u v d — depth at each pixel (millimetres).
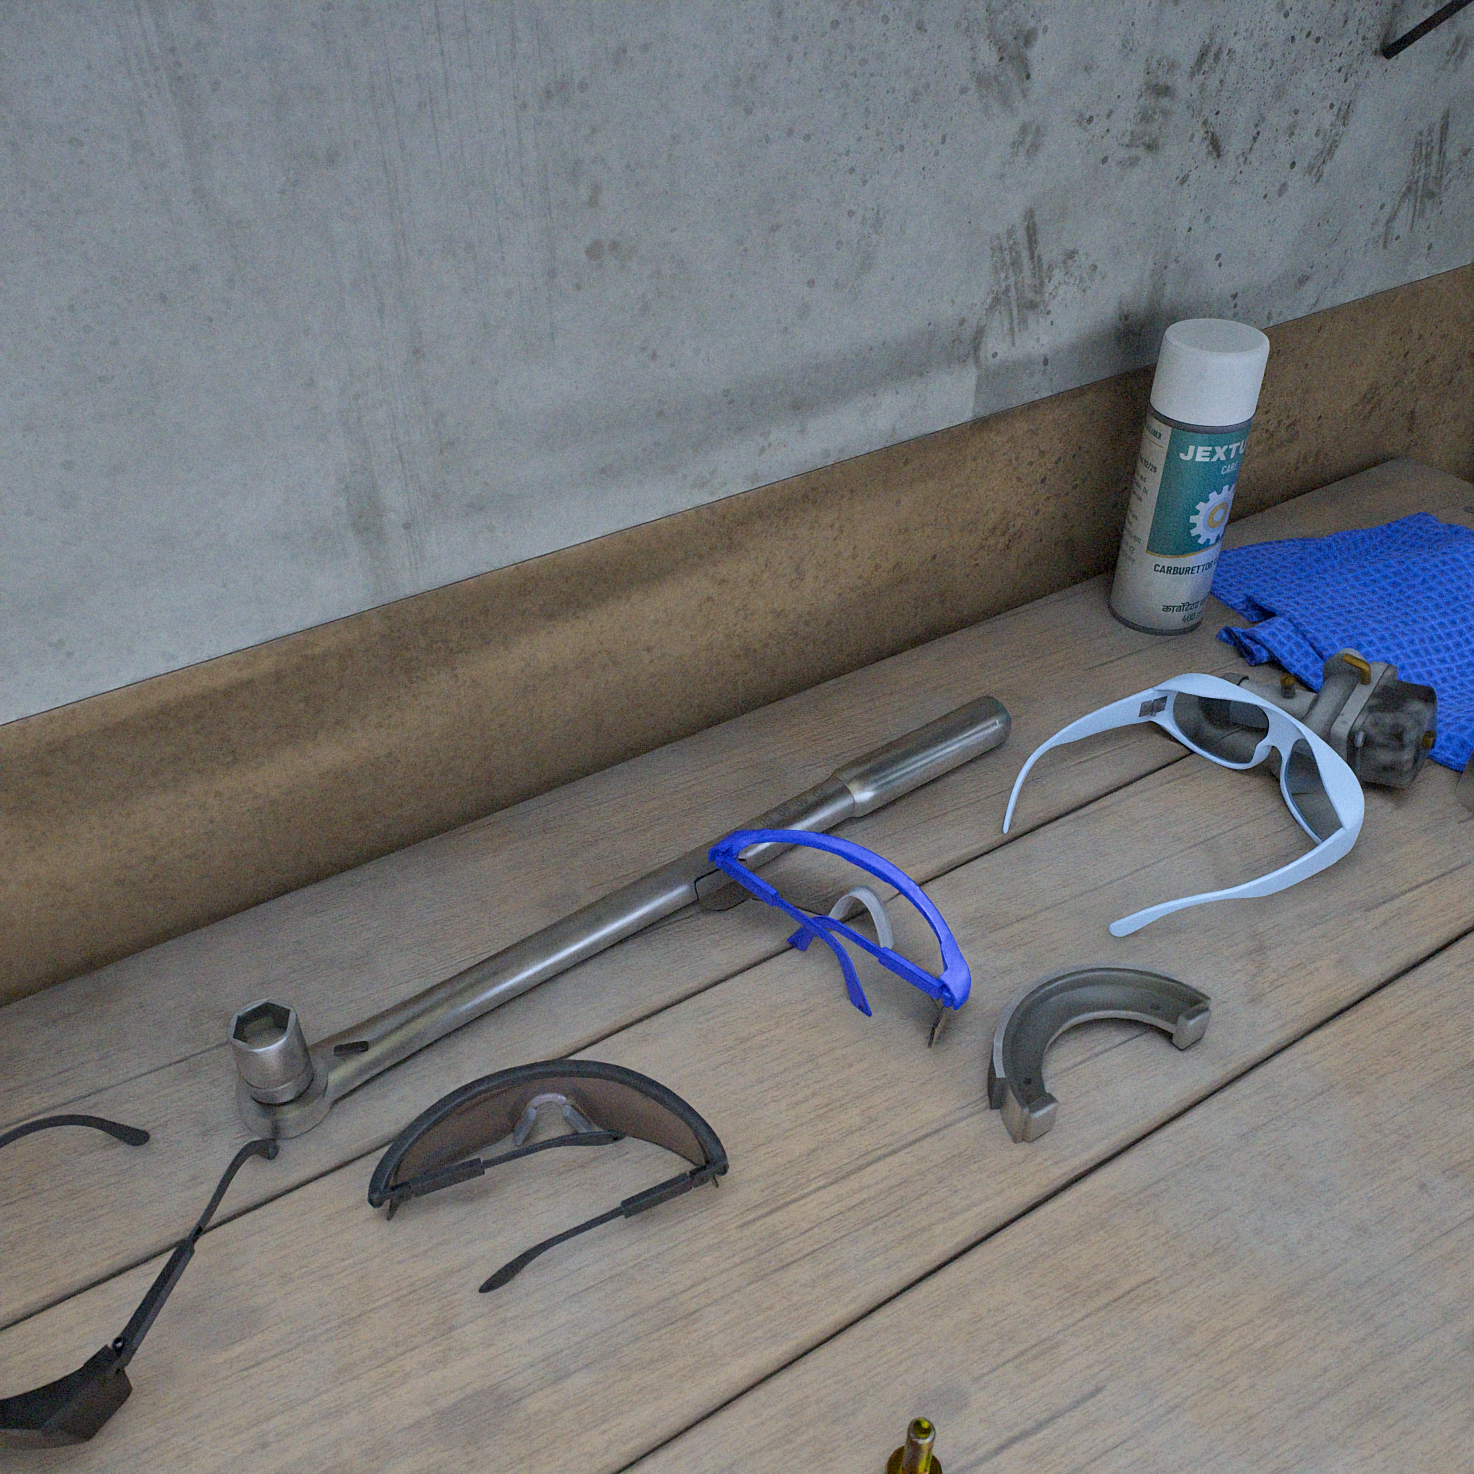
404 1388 525
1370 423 1099
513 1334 542
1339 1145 605
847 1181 594
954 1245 570
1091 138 779
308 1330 544
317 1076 623
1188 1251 565
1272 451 1045
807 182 693
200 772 686
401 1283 560
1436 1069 636
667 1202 587
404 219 593
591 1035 662
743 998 677
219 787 697
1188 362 811
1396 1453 501
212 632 648
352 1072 628
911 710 862
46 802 649
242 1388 526
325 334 601
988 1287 554
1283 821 774
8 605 590
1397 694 768
